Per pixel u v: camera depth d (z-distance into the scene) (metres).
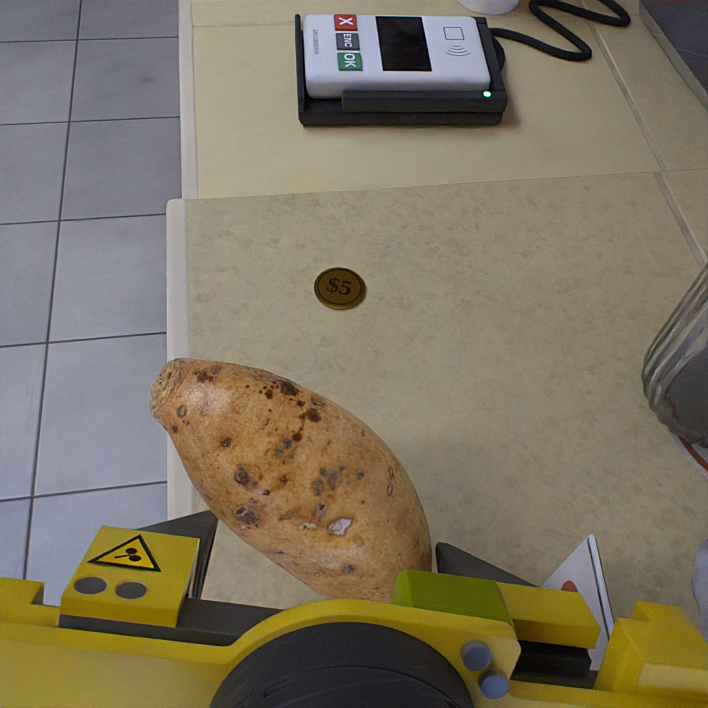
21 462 1.327
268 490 0.201
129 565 0.154
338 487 0.203
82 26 2.012
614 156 0.516
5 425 1.363
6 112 1.809
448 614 0.144
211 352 0.335
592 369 0.345
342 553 0.206
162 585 0.151
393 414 0.325
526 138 0.519
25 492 1.297
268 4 0.583
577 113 0.538
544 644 0.173
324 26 0.514
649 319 0.364
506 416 0.328
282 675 0.126
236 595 0.278
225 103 0.516
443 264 0.373
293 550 0.207
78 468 1.328
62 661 0.135
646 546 0.300
